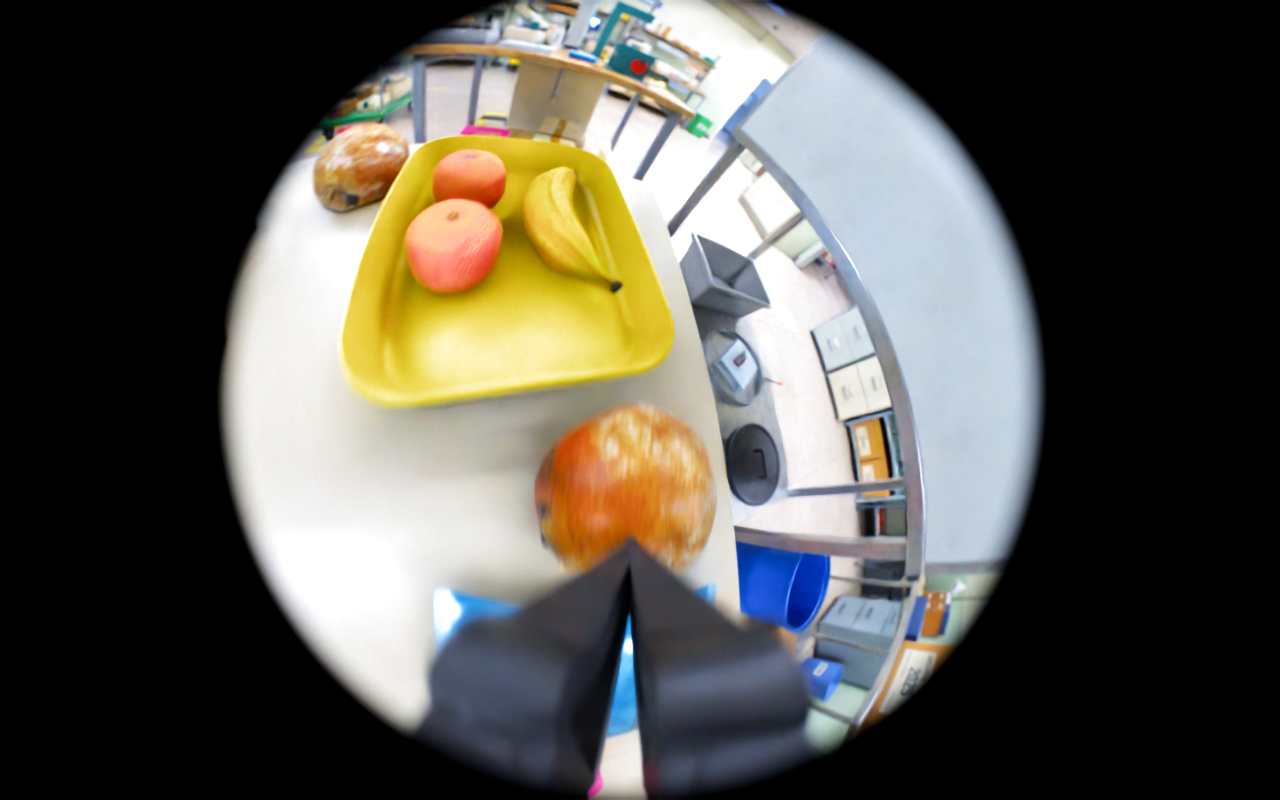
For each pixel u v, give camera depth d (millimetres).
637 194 262
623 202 181
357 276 76
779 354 1698
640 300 176
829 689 713
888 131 165
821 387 1942
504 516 116
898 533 1512
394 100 624
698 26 1419
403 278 117
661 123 2894
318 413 77
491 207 151
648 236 238
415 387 109
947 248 163
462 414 121
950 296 178
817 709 221
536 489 111
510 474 125
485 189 129
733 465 799
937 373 213
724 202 2334
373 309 93
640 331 177
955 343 182
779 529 1207
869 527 1831
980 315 138
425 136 463
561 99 910
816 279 3128
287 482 55
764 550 669
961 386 177
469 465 116
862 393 1682
